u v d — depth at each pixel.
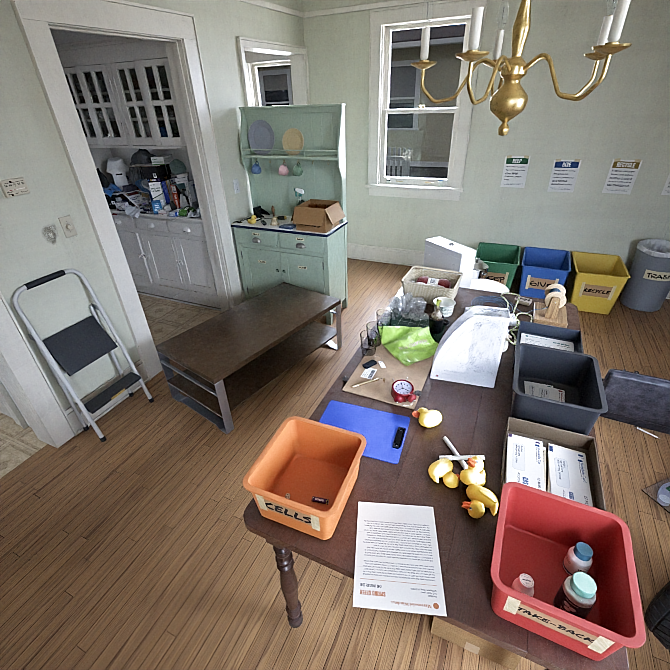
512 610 0.840
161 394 2.791
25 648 1.515
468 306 2.149
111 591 1.679
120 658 1.476
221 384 2.256
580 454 1.248
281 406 2.636
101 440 2.400
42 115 1.990
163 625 1.563
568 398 1.486
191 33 2.684
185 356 2.401
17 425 2.576
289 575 1.324
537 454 1.252
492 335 1.446
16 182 1.920
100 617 1.596
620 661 0.812
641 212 3.489
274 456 1.174
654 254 3.273
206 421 2.541
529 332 1.887
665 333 3.212
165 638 1.525
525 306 2.124
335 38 3.820
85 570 1.759
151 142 3.211
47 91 1.963
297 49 3.835
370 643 1.486
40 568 1.774
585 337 3.207
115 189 3.736
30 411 2.265
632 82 3.104
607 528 0.937
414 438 1.352
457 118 3.757
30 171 1.990
